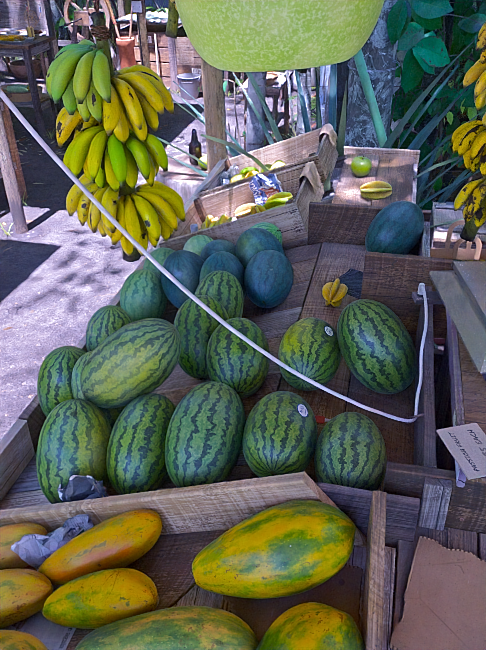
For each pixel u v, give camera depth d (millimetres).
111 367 1273
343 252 1999
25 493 1451
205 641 873
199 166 3467
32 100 5875
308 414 1189
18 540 1171
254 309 1825
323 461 1118
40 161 5533
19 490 1471
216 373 1391
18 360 3101
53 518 1206
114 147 1736
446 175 4655
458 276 1216
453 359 1210
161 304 1928
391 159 2669
